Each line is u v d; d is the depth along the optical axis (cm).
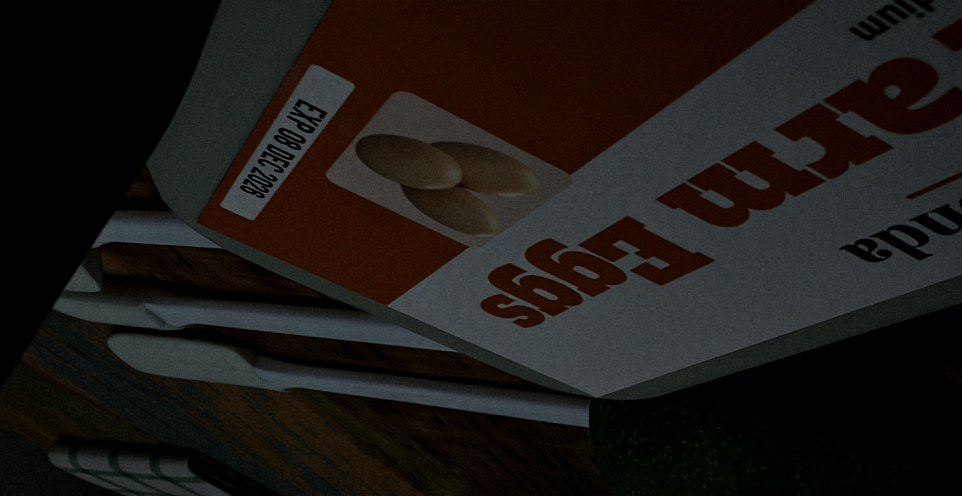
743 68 9.0
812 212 10.7
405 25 9.7
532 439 44.6
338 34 10.1
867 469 23.6
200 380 47.6
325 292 16.3
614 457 26.0
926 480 23.7
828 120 9.3
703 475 24.3
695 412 24.6
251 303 37.1
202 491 67.9
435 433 47.6
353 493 64.7
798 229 11.1
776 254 11.6
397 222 13.4
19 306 5.3
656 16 8.7
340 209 13.5
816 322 12.8
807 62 8.7
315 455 58.1
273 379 43.6
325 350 41.0
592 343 15.3
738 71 9.0
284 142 12.2
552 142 10.8
